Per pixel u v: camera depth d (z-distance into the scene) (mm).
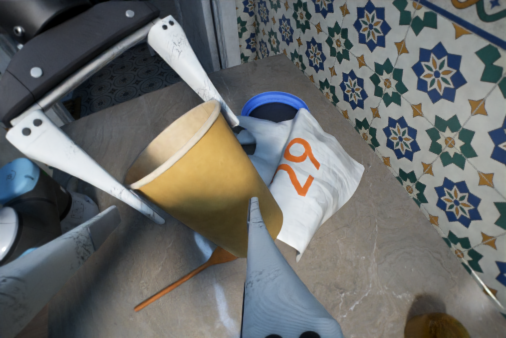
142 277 460
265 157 607
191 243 501
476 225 444
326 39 718
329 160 511
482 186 410
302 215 426
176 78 2041
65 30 124
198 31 1430
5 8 108
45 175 410
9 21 112
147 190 151
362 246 480
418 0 399
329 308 416
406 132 564
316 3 685
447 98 426
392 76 541
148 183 146
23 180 360
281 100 721
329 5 638
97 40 135
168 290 438
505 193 370
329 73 776
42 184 393
